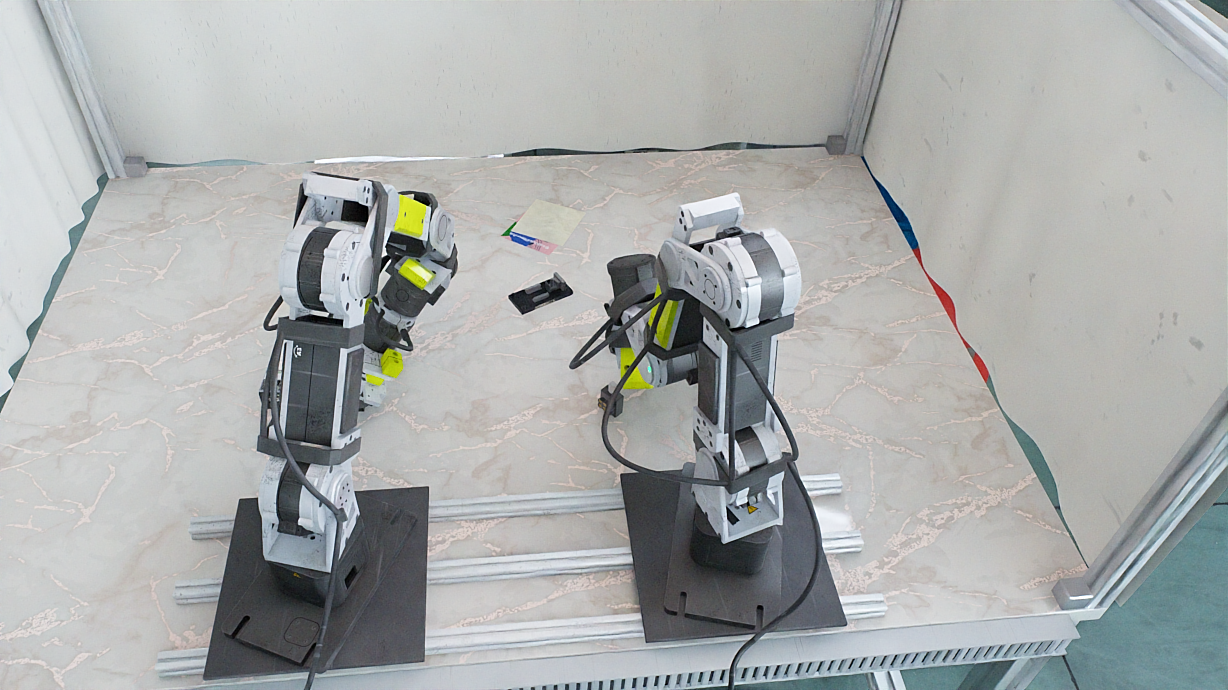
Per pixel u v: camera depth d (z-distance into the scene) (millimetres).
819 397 1304
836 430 1262
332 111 1621
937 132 1485
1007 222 1265
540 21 1555
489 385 1300
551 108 1674
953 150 1411
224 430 1226
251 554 1064
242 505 1111
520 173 1672
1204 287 917
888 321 1423
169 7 1468
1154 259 1004
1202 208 924
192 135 1625
